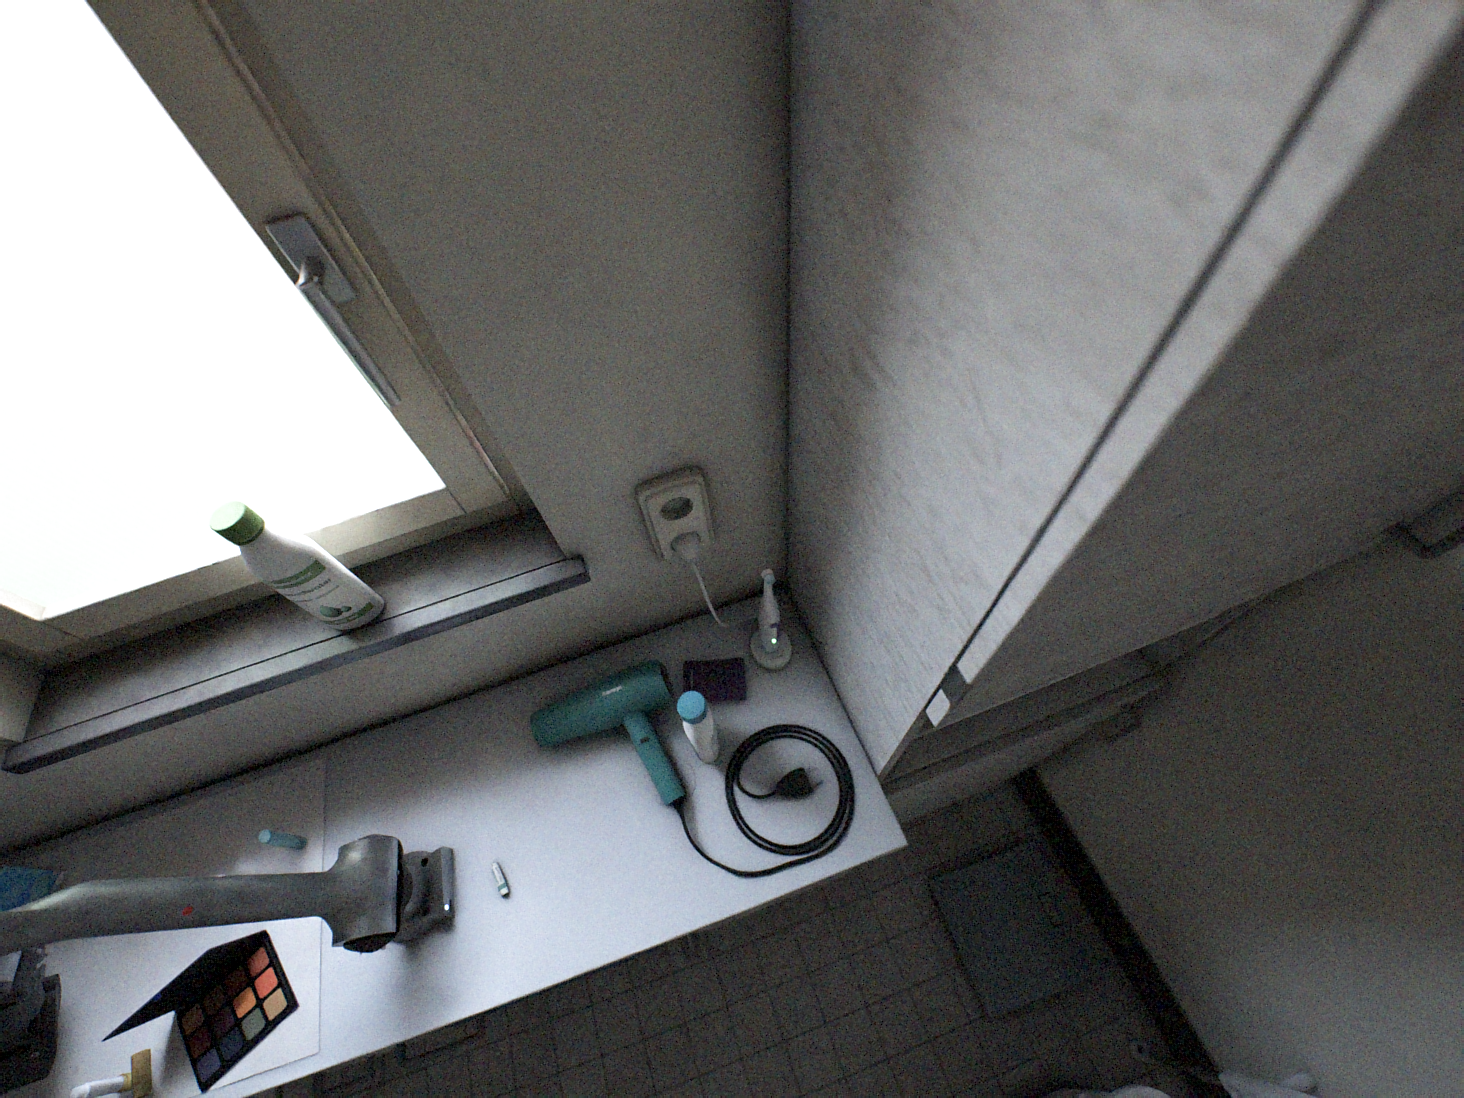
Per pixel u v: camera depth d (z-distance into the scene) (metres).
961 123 0.245
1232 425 0.219
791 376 0.578
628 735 0.841
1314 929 0.780
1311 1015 0.825
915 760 0.858
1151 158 0.174
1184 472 0.240
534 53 0.331
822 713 0.829
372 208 0.366
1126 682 0.886
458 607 0.698
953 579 0.392
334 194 0.432
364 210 0.365
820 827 0.748
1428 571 0.537
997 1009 1.256
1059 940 1.311
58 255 0.405
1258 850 0.836
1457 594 0.520
